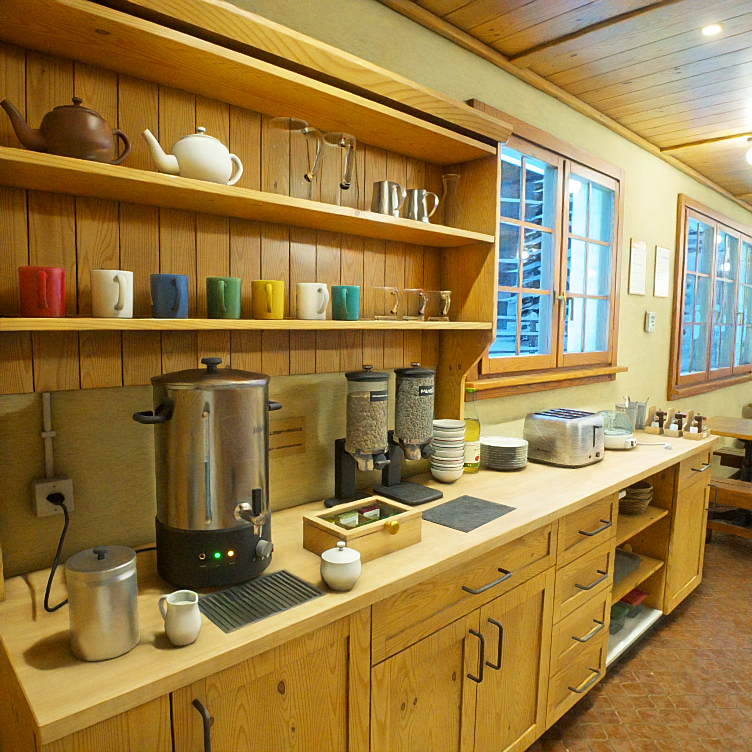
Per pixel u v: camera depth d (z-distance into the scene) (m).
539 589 1.705
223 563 1.136
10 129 1.105
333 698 1.161
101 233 1.245
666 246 3.545
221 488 1.125
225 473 1.126
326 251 1.681
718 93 2.456
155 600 1.100
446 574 1.378
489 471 2.110
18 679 0.839
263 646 0.989
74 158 0.989
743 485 3.493
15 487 1.177
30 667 0.868
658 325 3.547
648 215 3.314
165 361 1.371
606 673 2.298
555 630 1.802
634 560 2.482
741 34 1.929
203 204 1.295
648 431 2.869
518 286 2.398
